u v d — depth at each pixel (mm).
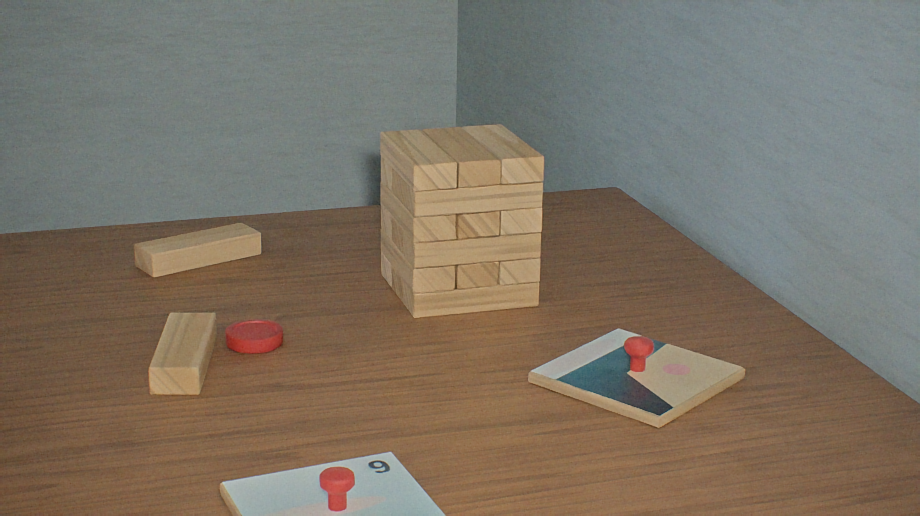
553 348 815
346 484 623
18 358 790
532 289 868
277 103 1499
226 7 1454
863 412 744
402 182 852
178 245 919
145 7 1431
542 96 1308
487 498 655
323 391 758
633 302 882
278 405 741
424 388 763
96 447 695
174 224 1004
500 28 1401
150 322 841
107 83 1444
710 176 1011
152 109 1464
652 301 884
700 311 870
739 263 981
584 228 1010
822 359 806
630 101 1128
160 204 1497
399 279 876
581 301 882
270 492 644
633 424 727
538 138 1327
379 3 1497
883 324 824
